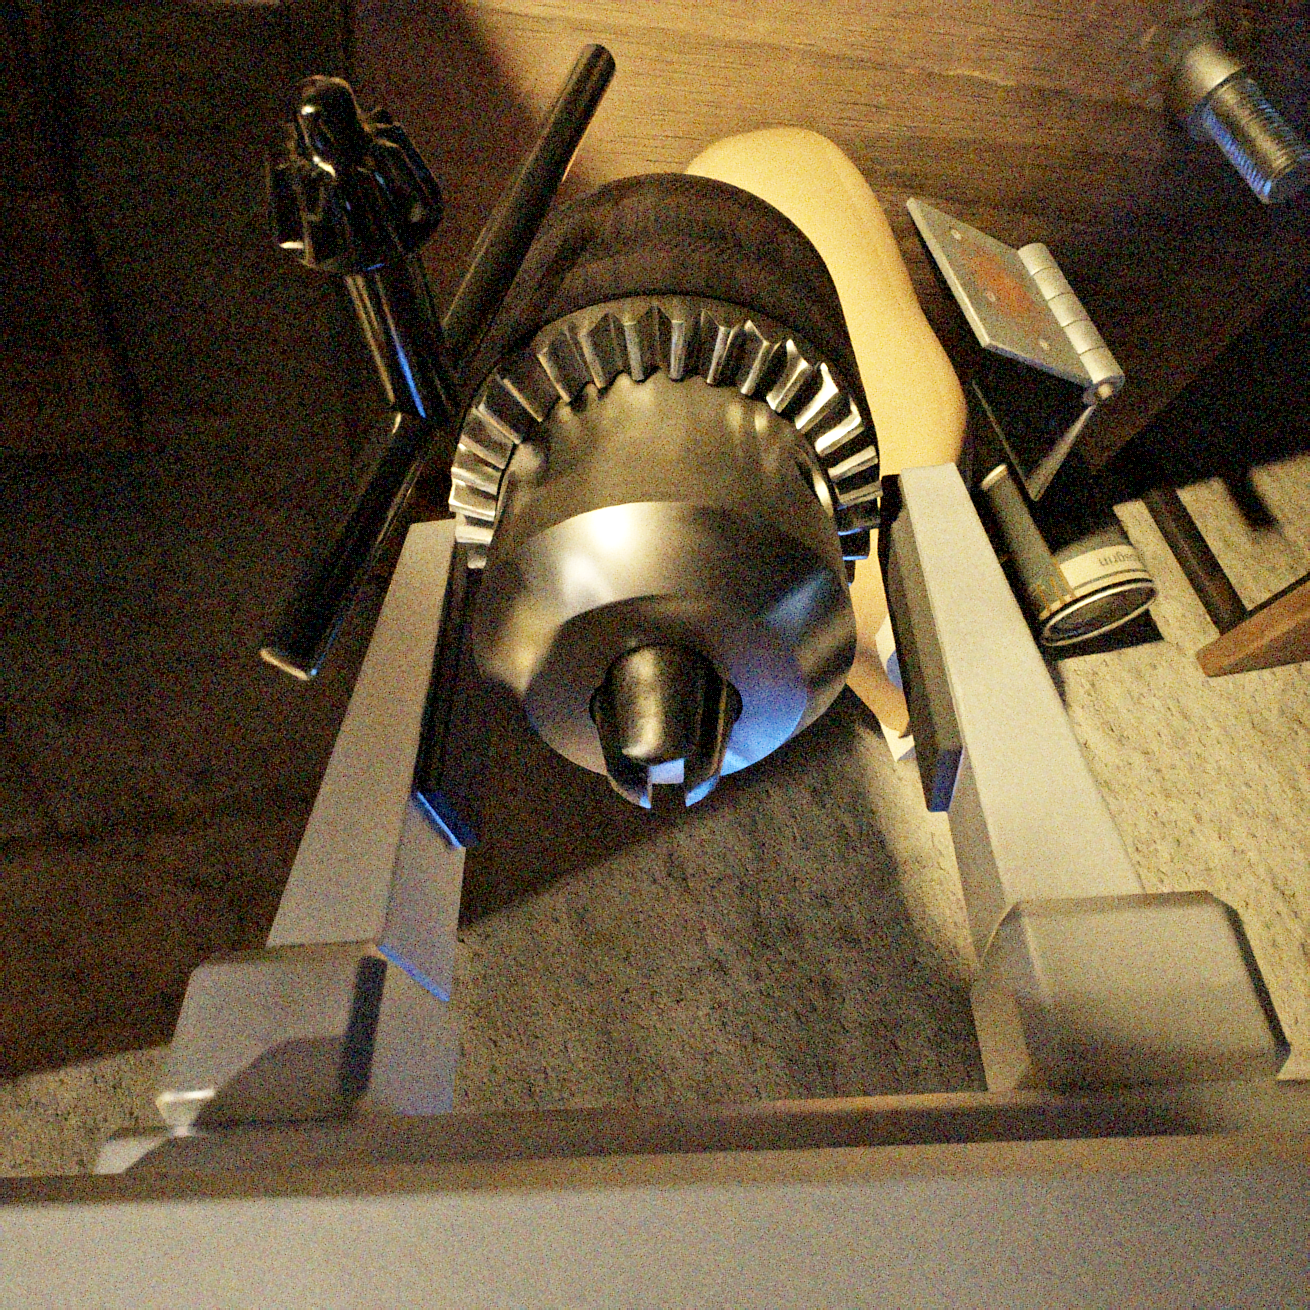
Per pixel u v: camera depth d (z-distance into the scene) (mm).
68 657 461
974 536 87
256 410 560
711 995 467
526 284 88
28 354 429
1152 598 573
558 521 67
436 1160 60
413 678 87
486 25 278
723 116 326
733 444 72
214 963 70
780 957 486
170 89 671
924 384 270
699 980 469
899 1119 58
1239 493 781
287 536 526
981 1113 57
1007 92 349
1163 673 658
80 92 646
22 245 383
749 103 324
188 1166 62
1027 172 386
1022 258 424
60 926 406
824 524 74
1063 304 409
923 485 92
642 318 75
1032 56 338
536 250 93
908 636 86
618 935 469
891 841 536
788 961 486
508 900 463
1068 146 380
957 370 496
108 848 426
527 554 68
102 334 431
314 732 477
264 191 648
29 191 367
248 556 513
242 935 423
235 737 465
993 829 70
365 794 80
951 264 366
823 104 332
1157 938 61
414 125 299
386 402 67
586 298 78
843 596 72
